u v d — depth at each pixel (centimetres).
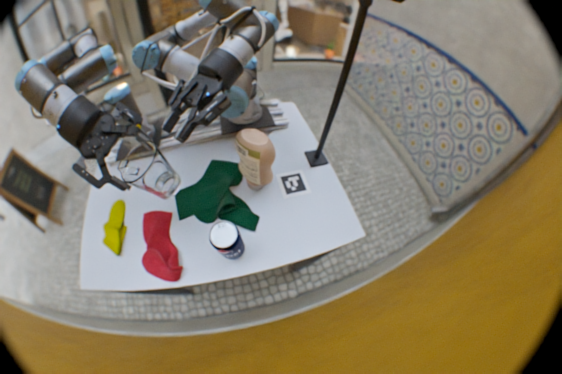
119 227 39.7
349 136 197.5
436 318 14.4
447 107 111.8
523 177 31.6
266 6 140.3
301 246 43.1
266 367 20.8
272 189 51.3
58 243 102.9
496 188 71.9
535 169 22.3
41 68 9.1
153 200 47.0
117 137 22.8
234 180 51.7
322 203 49.7
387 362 11.7
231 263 40.0
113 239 37.9
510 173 62.6
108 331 44.8
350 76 234.0
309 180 53.5
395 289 39.5
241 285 113.1
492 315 6.3
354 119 216.7
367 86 208.8
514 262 9.1
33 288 63.8
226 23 26.1
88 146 18.8
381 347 15.7
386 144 196.6
